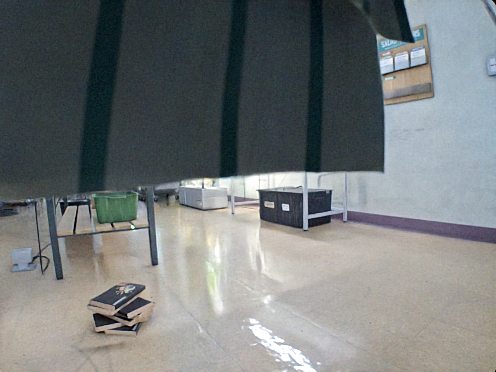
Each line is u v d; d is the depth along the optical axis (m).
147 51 0.081
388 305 0.903
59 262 1.178
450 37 1.550
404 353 0.625
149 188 1.414
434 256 1.353
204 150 0.099
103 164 0.077
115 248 1.767
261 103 0.114
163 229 2.382
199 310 0.955
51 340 0.692
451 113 1.636
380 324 0.787
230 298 1.052
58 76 0.064
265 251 1.676
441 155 1.731
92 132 0.073
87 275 1.260
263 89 0.114
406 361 0.591
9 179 0.063
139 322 0.831
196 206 3.649
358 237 1.895
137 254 1.641
